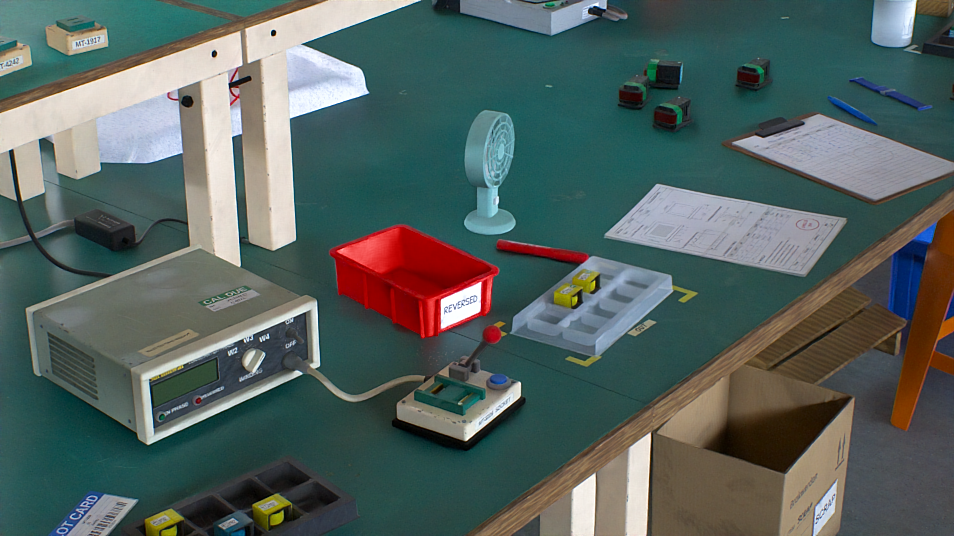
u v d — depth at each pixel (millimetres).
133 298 2137
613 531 2263
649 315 2311
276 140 2436
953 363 3376
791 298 2354
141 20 2322
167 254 2489
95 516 1891
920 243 3812
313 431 2050
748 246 2499
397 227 2419
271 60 2385
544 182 2718
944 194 2667
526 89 3097
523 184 2711
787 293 2367
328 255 2483
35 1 2402
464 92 3085
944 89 3085
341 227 2570
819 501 3027
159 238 2539
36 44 2235
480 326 2286
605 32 3383
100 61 2174
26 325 2295
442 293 2234
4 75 2129
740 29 3395
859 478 3334
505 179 2729
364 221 2589
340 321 2301
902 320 3762
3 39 2146
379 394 2127
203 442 2029
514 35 3370
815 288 2380
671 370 2177
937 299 3359
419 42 3335
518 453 2004
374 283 2302
